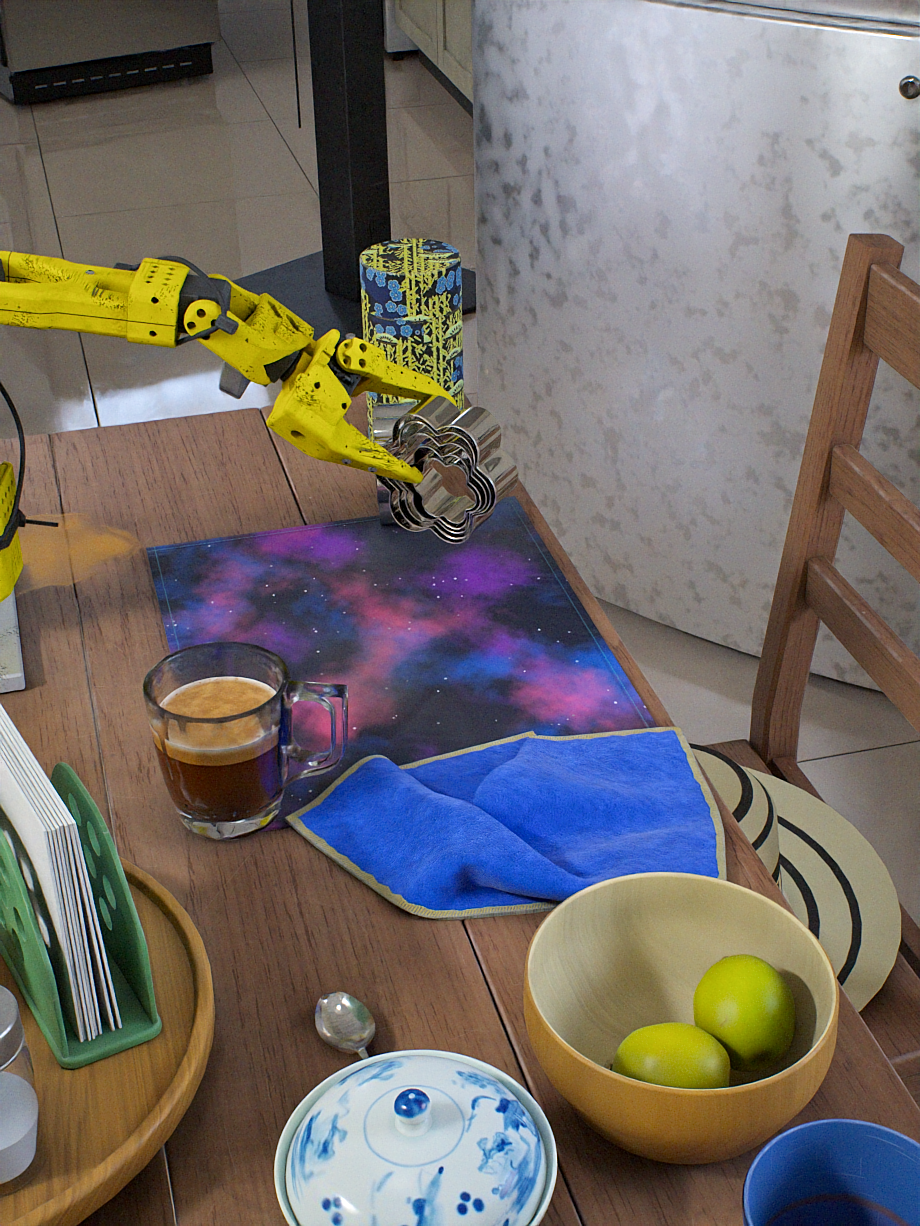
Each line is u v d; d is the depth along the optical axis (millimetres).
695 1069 796
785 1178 685
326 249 3666
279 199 4254
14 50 4805
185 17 4990
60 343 3550
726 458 2357
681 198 2229
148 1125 793
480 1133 734
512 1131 741
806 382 2240
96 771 1077
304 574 1265
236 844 1016
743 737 2383
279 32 5591
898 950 1370
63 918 798
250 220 4134
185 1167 819
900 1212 686
